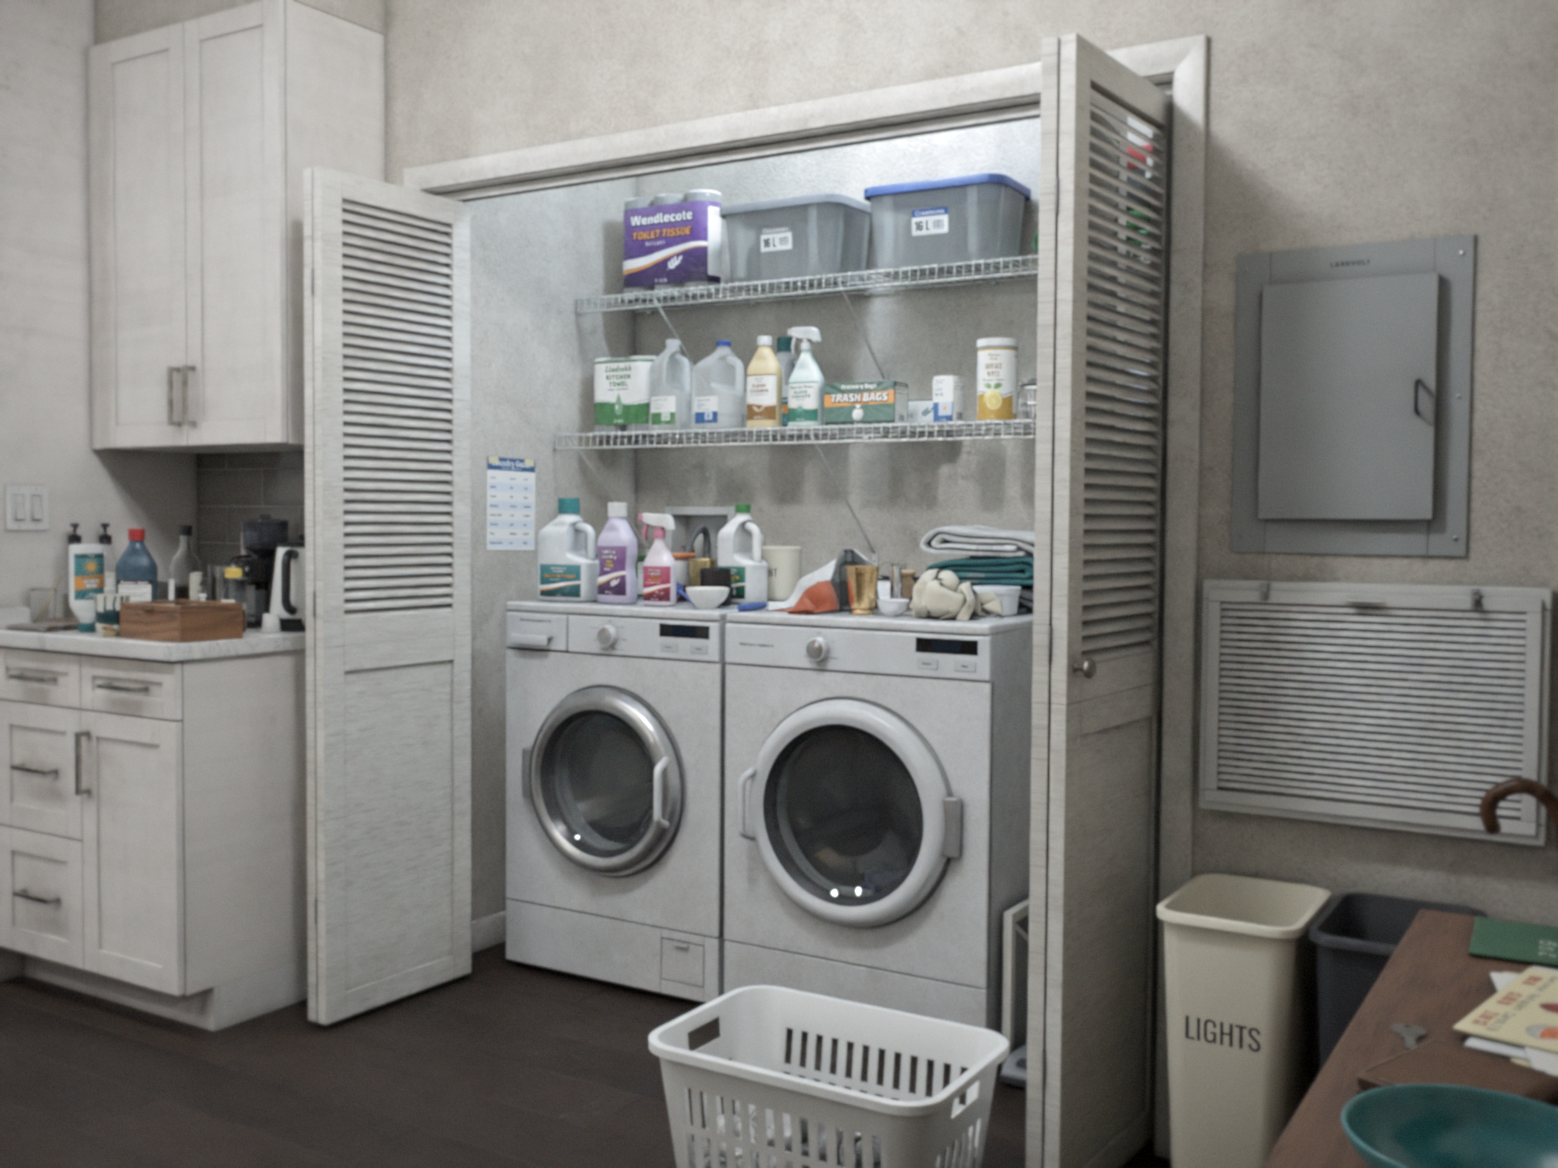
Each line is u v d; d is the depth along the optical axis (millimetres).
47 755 3526
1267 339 2572
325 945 3358
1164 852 2714
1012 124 3874
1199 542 2672
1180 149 2658
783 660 3373
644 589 3670
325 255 3303
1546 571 2376
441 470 3654
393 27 3711
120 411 3818
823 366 4201
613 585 3722
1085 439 2477
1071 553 2393
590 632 3672
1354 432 2500
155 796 3308
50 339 3778
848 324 4154
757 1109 2469
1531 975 1207
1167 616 2698
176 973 3278
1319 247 2546
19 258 3701
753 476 4339
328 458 3326
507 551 4074
